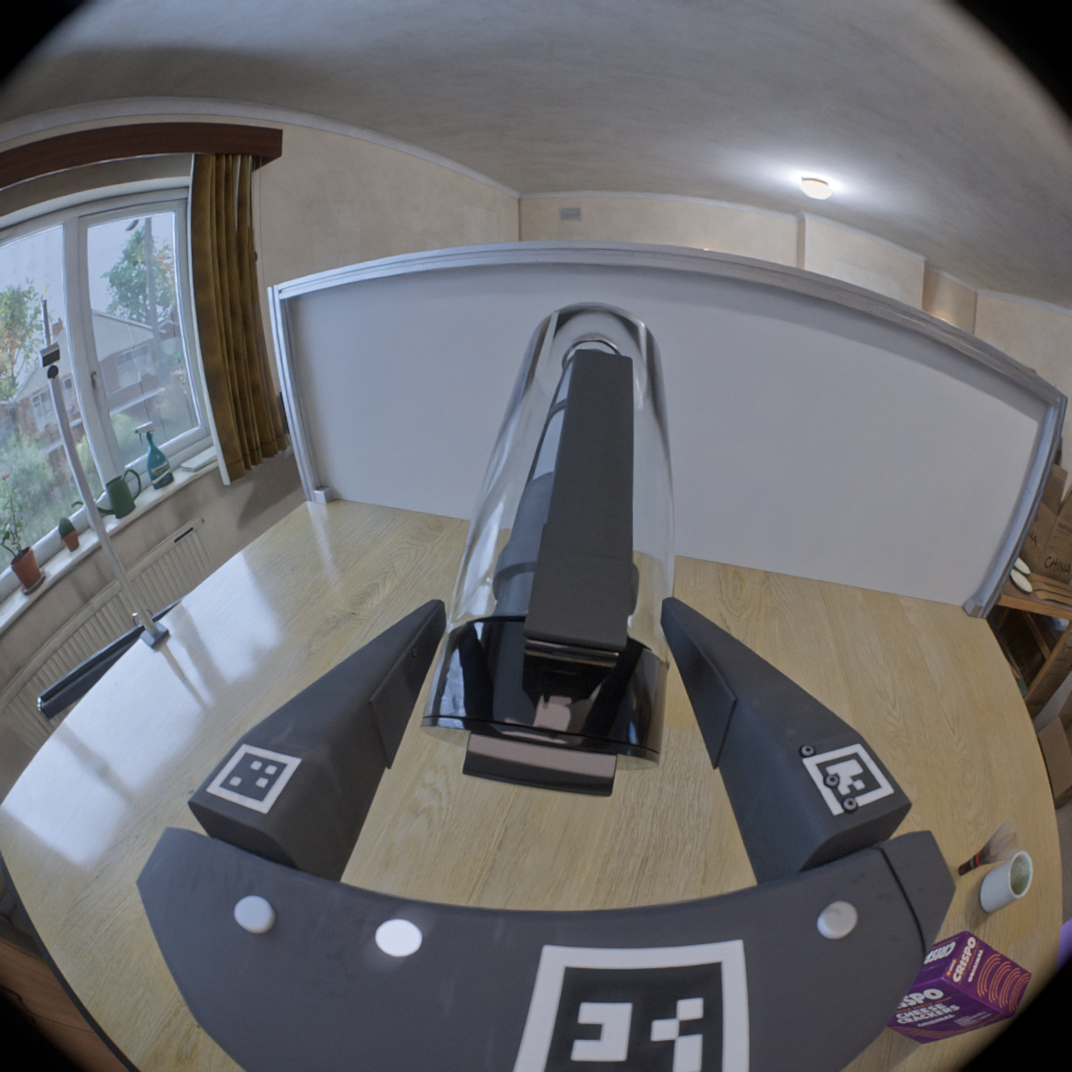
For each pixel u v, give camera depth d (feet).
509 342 2.508
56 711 2.047
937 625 2.029
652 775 1.568
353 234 6.332
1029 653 2.878
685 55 2.544
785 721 0.233
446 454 3.098
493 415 2.814
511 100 4.642
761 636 2.199
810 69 1.811
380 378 2.931
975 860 0.593
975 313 7.580
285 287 2.591
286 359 2.948
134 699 1.687
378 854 1.269
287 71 2.359
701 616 0.439
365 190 6.108
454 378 2.757
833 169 4.724
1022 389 1.206
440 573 2.783
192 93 1.827
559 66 3.374
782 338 1.932
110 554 1.744
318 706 0.276
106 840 0.912
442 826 1.400
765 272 1.701
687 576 2.700
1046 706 2.666
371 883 1.158
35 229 1.266
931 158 2.162
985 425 1.507
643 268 2.012
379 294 2.571
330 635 2.289
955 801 0.985
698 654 0.366
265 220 4.448
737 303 1.931
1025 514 1.473
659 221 11.525
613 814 1.432
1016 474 1.483
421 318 2.588
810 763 0.187
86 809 0.990
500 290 2.339
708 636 0.386
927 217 4.440
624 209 11.671
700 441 2.438
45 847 0.638
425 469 3.230
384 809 1.444
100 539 1.663
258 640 2.218
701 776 1.532
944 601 2.197
